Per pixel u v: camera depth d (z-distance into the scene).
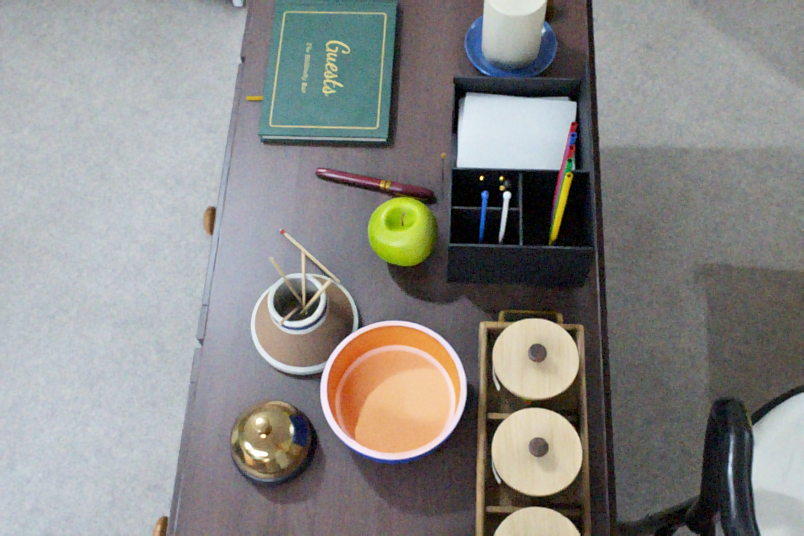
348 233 1.047
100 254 2.016
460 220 0.979
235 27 2.271
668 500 1.752
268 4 1.193
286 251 1.040
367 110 1.100
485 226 0.989
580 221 1.026
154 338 1.928
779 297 1.921
